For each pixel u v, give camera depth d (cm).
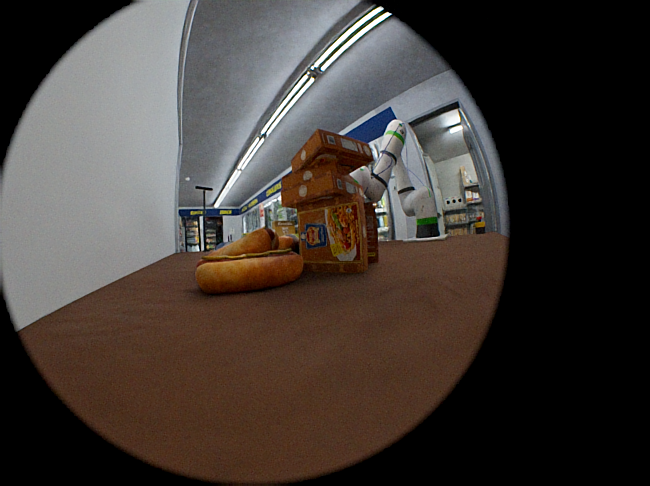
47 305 5.7
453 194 218.6
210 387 5.1
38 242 6.0
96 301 12.8
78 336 5.5
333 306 13.3
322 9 30.6
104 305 12.3
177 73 60.2
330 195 26.7
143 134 37.7
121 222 29.3
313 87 132.7
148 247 51.5
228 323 12.1
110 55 7.7
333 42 63.9
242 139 246.8
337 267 27.0
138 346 7.3
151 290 20.7
